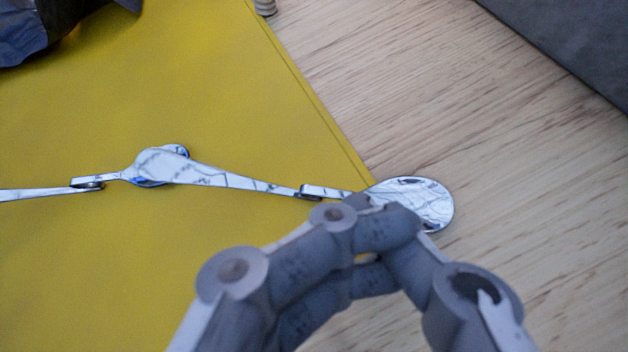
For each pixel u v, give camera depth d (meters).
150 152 0.117
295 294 0.061
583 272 0.107
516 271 0.112
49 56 0.244
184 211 0.152
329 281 0.079
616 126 0.127
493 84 0.148
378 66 0.169
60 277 0.150
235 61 0.193
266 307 0.056
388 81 0.162
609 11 0.113
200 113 0.180
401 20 0.180
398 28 0.178
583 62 0.131
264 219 0.141
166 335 0.127
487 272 0.064
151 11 0.241
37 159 0.193
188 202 0.154
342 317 0.117
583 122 0.130
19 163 0.195
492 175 0.129
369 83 0.165
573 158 0.125
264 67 0.185
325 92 0.168
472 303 0.056
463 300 0.057
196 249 0.141
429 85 0.156
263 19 0.206
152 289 0.137
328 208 0.079
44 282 0.151
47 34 0.216
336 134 0.153
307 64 0.181
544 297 0.106
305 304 0.073
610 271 0.106
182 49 0.211
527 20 0.146
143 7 0.246
